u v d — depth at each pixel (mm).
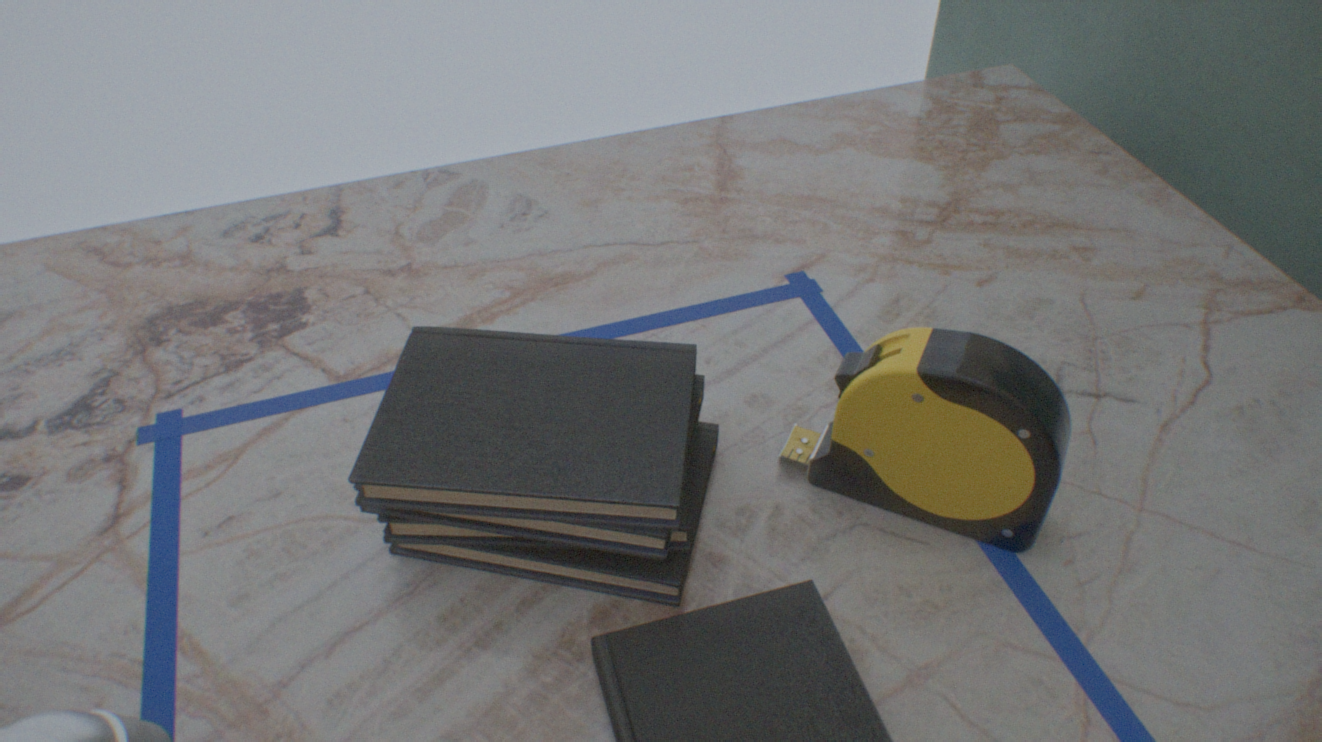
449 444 481
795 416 593
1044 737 448
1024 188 770
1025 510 498
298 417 593
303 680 469
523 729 451
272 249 714
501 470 469
